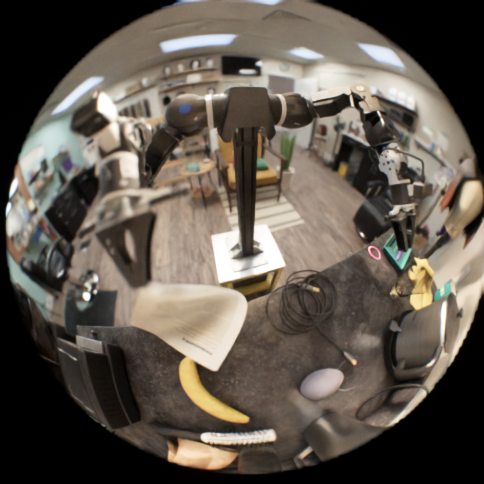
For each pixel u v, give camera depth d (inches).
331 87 71.49
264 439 2.24
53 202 34.10
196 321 9.50
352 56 25.87
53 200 36.97
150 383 5.54
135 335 8.09
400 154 6.13
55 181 38.51
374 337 7.50
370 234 50.00
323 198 77.38
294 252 54.96
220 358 7.29
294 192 80.05
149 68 48.08
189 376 5.98
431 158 28.26
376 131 7.54
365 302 9.81
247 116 11.44
